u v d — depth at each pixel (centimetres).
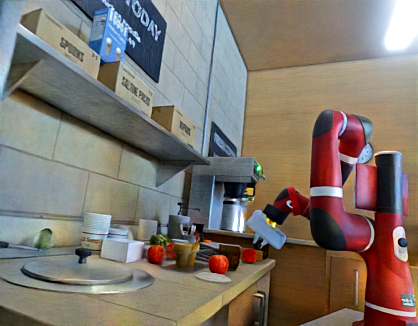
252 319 114.7
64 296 49.2
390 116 315.1
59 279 56.4
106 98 94.0
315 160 102.5
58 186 110.9
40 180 103.5
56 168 109.8
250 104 386.5
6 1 31.6
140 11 154.6
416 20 271.0
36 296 47.3
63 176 113.0
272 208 132.4
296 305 152.9
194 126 164.8
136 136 135.1
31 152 99.8
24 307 41.7
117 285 60.0
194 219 205.1
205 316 55.5
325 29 297.8
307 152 343.4
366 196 97.6
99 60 94.6
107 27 104.7
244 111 387.9
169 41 189.3
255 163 202.1
